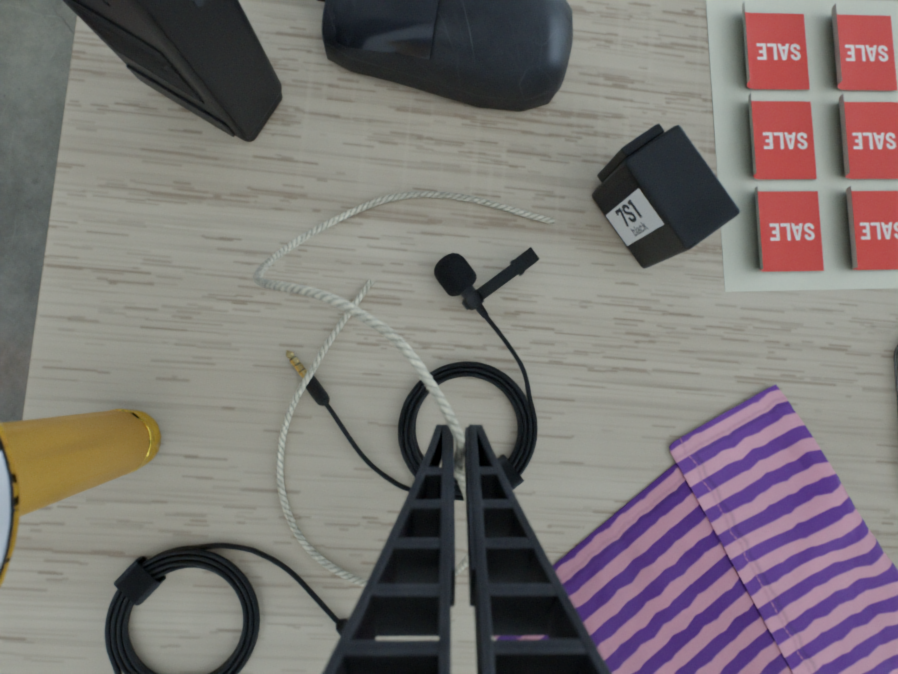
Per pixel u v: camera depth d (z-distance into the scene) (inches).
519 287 8.57
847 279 8.99
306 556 8.03
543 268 8.62
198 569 7.91
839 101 8.98
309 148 8.48
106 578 7.80
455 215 8.58
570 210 8.73
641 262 8.57
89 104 8.27
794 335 8.86
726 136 9.00
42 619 7.70
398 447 8.25
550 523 8.34
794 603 8.45
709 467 8.50
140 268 8.15
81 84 8.28
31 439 5.45
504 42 7.52
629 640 8.26
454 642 8.11
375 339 8.34
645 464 8.52
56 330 8.00
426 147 8.62
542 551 3.95
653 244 7.89
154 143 8.30
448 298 8.47
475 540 4.04
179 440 8.02
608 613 8.26
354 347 8.31
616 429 8.52
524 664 3.34
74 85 8.27
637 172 7.20
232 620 7.89
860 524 8.40
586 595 8.26
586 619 8.23
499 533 4.55
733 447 8.56
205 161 8.34
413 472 8.03
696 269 8.81
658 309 8.72
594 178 8.80
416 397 8.12
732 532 8.45
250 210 8.34
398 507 8.19
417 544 4.00
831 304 8.95
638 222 7.86
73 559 7.79
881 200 9.07
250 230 8.32
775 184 8.99
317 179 8.45
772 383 8.77
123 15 5.53
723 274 8.84
